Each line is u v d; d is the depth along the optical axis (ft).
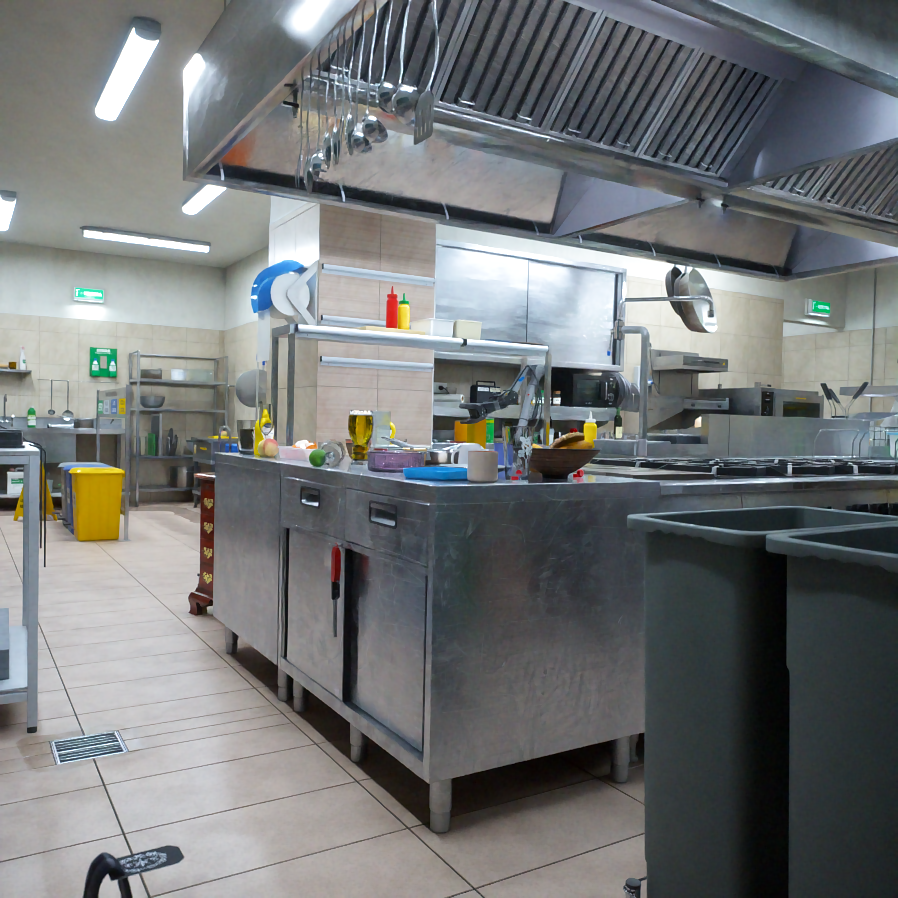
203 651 11.868
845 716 3.641
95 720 9.078
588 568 7.327
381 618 7.461
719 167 12.073
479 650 6.749
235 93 10.027
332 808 7.140
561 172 14.467
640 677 7.712
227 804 7.169
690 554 4.353
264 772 7.838
